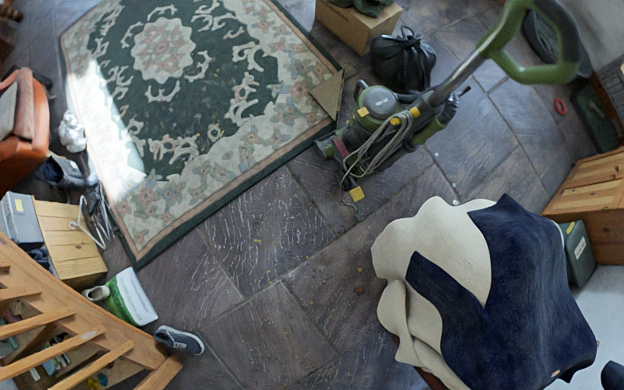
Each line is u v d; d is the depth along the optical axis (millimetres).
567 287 563
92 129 1399
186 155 1378
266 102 1413
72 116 1373
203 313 1298
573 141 1429
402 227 898
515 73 302
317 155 1393
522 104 1450
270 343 1283
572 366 407
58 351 619
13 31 1521
